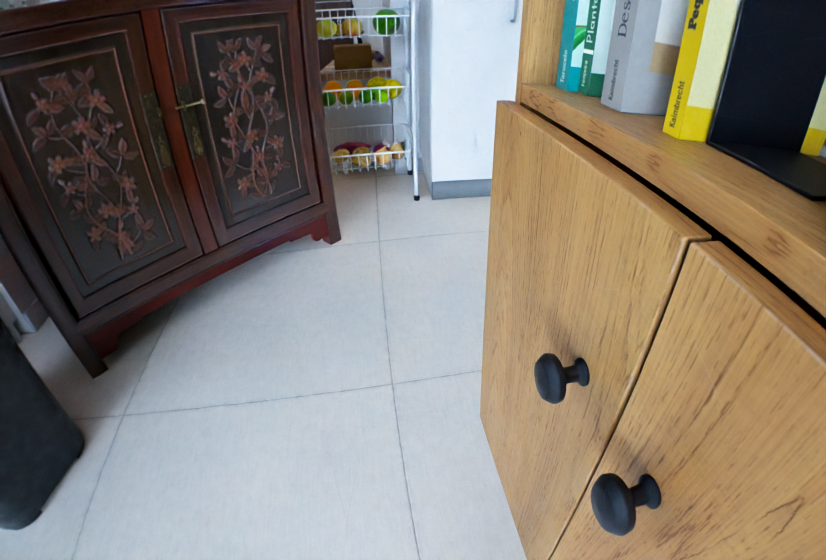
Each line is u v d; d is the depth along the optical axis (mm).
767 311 122
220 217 878
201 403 705
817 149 262
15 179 457
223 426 673
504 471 547
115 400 668
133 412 655
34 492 431
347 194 1563
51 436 481
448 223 1399
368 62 1519
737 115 217
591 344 253
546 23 330
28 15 375
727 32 189
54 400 506
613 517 179
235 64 753
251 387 758
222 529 518
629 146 217
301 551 517
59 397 638
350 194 1564
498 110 376
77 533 441
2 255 672
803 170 202
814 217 146
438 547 553
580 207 244
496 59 1232
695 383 161
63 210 558
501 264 432
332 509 581
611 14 287
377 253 1211
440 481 646
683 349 167
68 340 627
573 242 260
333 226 1213
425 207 1495
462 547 557
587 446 273
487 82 1272
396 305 1017
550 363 252
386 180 1701
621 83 269
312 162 1054
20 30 375
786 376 115
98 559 422
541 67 355
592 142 256
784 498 115
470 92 1278
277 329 906
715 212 163
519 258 371
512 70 1269
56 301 586
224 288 1015
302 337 894
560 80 350
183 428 651
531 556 461
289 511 566
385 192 1593
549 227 295
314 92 960
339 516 574
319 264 1143
